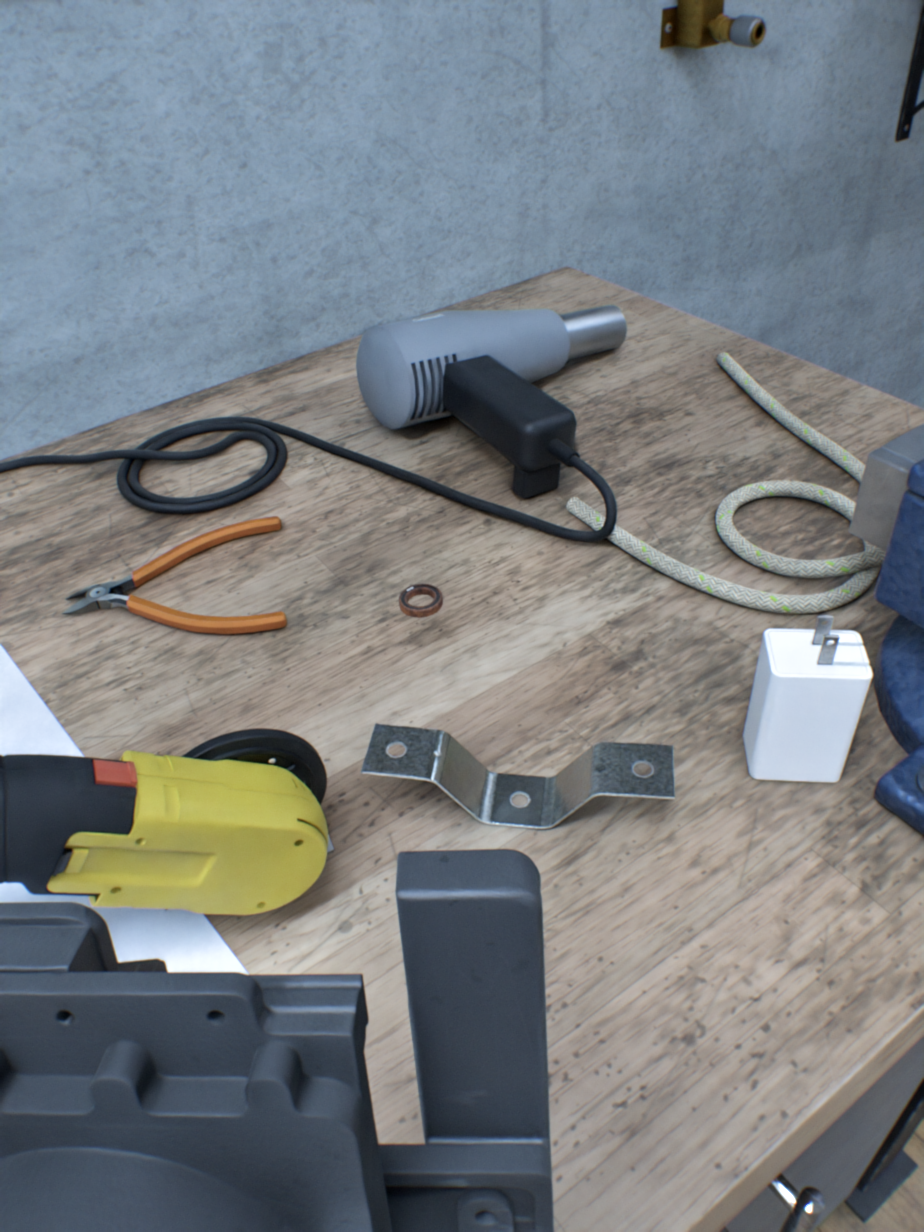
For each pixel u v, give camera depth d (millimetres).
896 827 413
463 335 679
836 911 384
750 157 1040
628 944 380
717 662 501
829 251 1210
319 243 797
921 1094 893
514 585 564
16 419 726
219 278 762
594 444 683
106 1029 118
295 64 710
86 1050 120
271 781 368
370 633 539
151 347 759
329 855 423
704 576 541
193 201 719
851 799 427
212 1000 115
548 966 375
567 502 628
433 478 663
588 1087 338
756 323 1198
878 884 392
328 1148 117
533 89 839
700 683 490
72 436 750
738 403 716
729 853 409
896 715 448
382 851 423
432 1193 149
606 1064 343
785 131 1051
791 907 387
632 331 828
